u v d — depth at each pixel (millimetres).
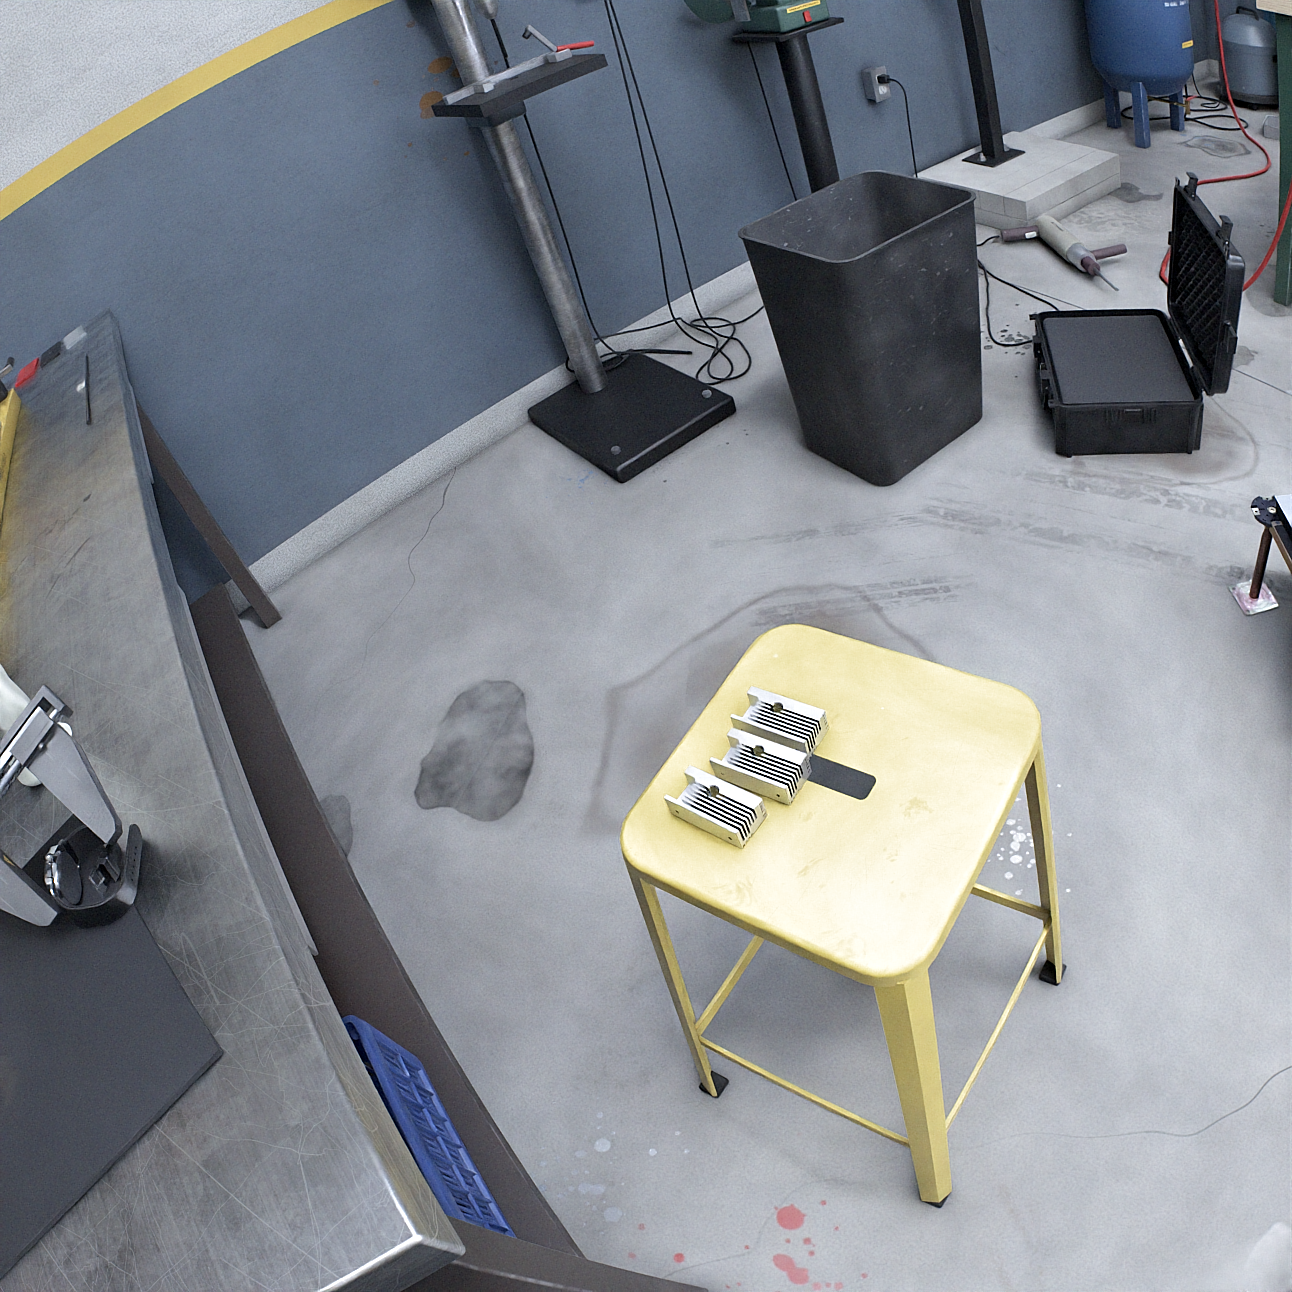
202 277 1831
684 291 2608
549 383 2516
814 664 801
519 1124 1203
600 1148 1150
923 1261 926
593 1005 1315
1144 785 1298
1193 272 1697
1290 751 1240
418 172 2001
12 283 1558
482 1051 1301
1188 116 3154
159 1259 315
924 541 1797
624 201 2351
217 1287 303
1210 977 1058
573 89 2096
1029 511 1773
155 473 1988
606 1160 1136
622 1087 1210
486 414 2454
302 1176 339
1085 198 2654
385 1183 332
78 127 1477
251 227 1840
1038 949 976
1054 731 1417
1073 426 1791
